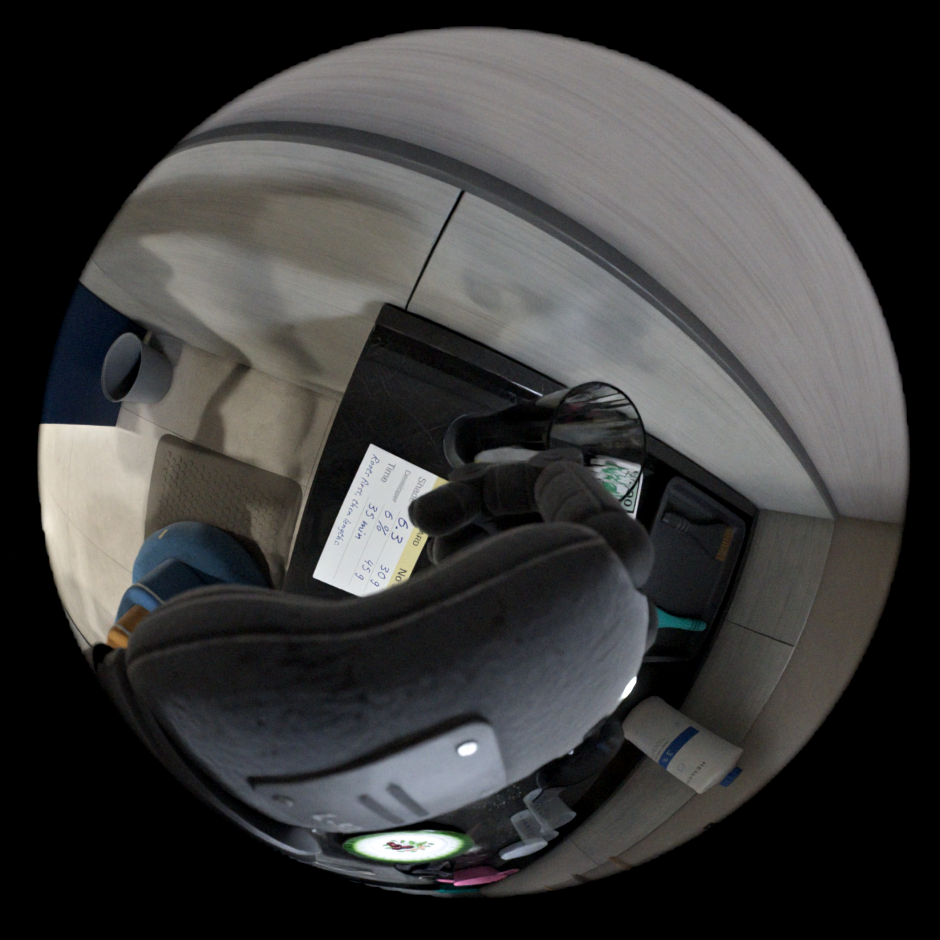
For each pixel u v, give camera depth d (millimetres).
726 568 452
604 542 60
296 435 1076
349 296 272
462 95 74
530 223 130
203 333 637
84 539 733
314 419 1092
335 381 753
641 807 347
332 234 179
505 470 111
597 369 260
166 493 911
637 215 112
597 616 51
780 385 169
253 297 327
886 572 155
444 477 314
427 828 328
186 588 715
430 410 307
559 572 52
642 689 426
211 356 955
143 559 737
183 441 936
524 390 307
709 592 453
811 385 145
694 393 225
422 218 149
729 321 146
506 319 235
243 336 556
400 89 72
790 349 132
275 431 1052
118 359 668
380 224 161
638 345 200
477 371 301
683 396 239
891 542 164
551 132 85
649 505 395
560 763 364
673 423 300
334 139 94
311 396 1085
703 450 333
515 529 61
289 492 1071
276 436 1054
